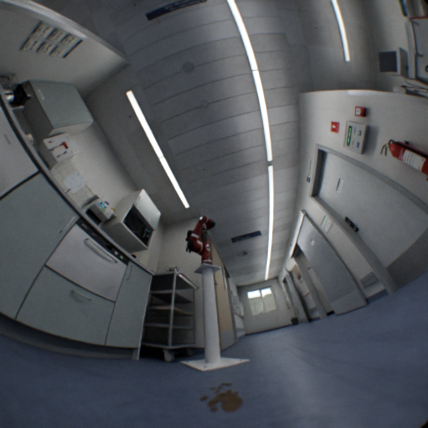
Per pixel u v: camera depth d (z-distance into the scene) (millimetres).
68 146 977
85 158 1393
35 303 315
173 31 904
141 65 1191
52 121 700
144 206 1894
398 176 539
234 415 129
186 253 2416
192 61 1229
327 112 1133
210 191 2669
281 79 1343
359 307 1054
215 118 1794
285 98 1533
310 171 2022
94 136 1576
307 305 3028
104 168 1731
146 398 198
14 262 287
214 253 2842
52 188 580
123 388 227
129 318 856
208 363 699
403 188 505
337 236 1674
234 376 419
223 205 2917
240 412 138
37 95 484
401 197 583
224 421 110
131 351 740
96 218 1191
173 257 2440
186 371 542
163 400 203
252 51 1080
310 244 2515
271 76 1332
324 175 1804
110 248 958
